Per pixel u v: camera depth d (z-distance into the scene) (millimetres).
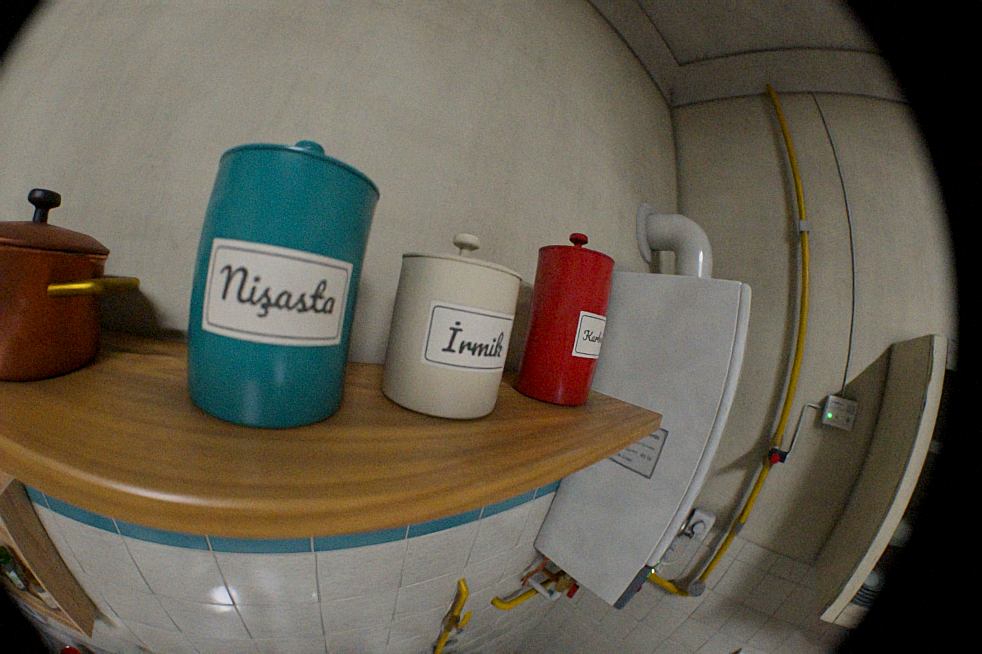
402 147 302
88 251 85
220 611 222
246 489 82
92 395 77
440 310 195
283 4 181
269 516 79
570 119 442
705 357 365
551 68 404
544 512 577
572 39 430
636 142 592
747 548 374
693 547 540
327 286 141
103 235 149
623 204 564
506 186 384
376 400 211
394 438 158
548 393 281
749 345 567
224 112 195
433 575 431
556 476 165
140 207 170
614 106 526
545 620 893
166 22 108
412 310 205
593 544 458
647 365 461
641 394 462
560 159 436
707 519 522
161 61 130
